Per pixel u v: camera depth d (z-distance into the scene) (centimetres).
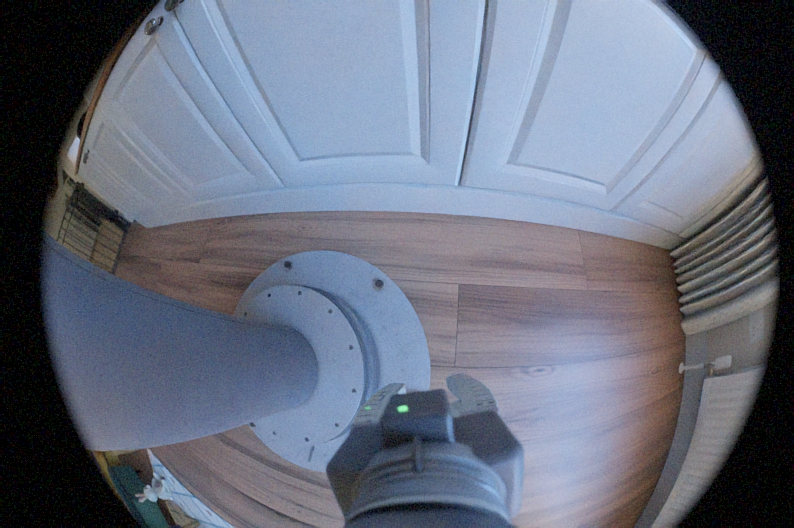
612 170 31.9
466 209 55.8
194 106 22.6
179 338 11.1
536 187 43.7
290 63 20.8
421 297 52.3
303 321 37.5
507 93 24.8
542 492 32.5
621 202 39.9
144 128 19.5
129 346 5.8
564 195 43.9
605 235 54.6
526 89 23.4
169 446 34.9
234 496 32.1
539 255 53.9
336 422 31.5
